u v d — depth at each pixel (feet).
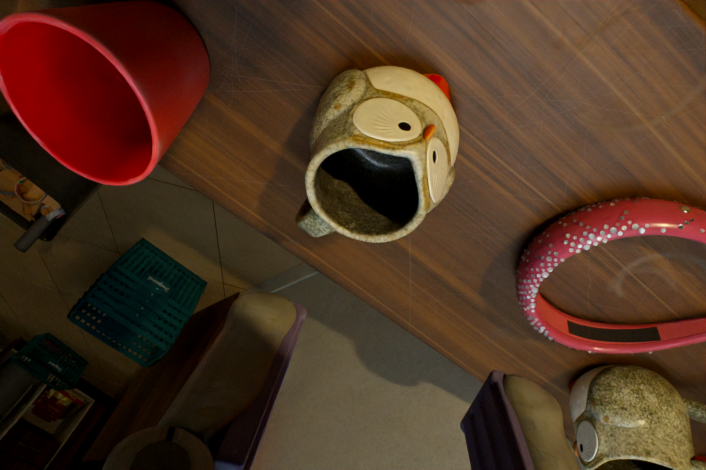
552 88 0.911
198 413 0.186
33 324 11.085
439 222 1.217
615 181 1.007
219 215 6.547
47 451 11.391
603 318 1.293
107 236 7.658
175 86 0.906
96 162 1.012
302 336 5.265
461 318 1.457
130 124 1.095
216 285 7.782
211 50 1.057
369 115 0.799
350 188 1.070
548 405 0.260
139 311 6.763
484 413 0.273
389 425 3.410
